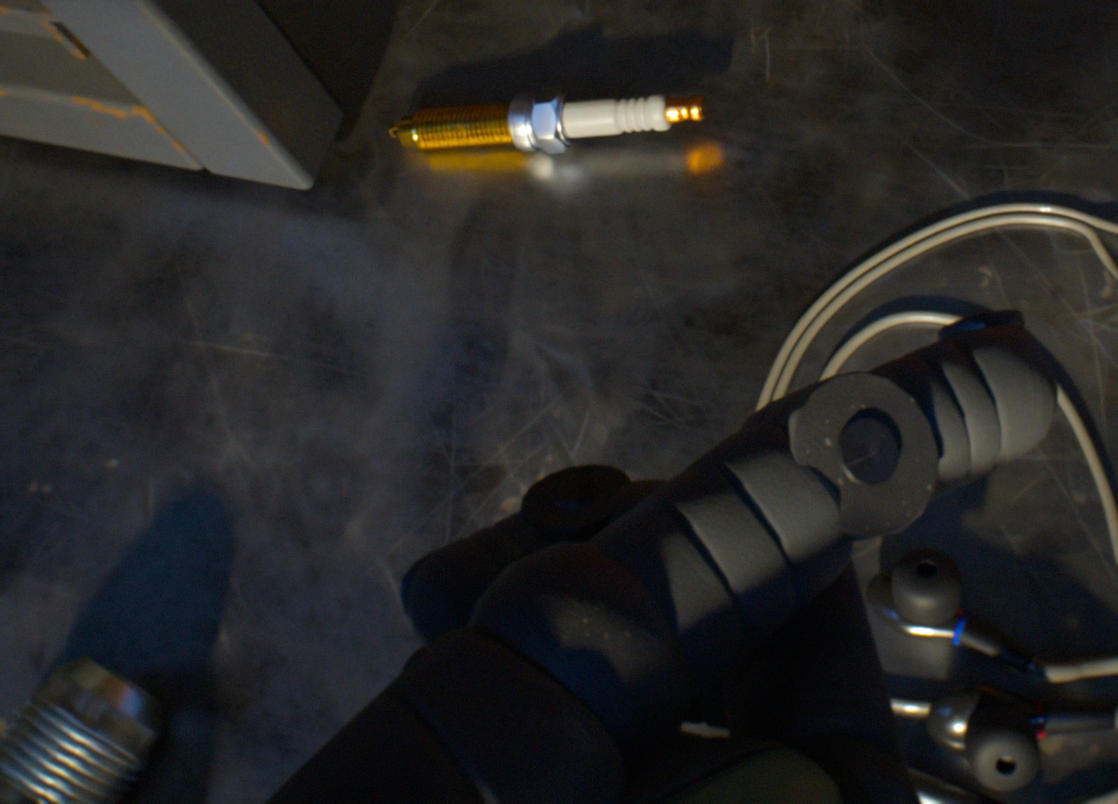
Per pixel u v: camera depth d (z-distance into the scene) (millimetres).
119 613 338
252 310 371
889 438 163
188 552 342
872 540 315
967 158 355
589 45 392
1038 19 370
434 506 337
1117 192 344
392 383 354
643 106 363
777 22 385
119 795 307
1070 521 309
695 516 153
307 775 135
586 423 340
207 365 366
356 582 331
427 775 131
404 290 366
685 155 370
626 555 150
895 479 162
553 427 341
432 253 370
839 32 380
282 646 327
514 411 345
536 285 360
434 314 361
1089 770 286
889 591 300
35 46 378
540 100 368
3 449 365
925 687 298
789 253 351
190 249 384
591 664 142
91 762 300
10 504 357
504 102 376
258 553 339
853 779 142
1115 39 364
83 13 317
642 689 143
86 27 323
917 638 296
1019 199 347
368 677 320
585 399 343
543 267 362
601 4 398
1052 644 298
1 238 397
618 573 148
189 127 358
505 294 360
